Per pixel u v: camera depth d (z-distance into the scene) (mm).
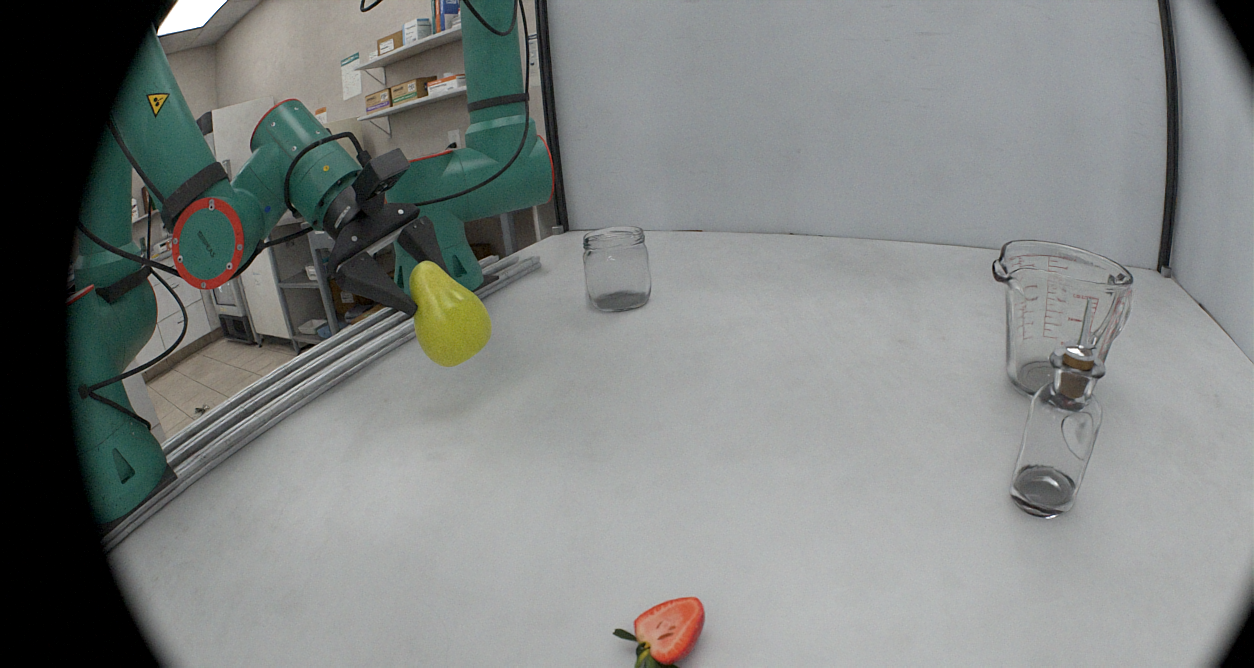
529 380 586
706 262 929
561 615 301
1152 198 748
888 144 928
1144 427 390
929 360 558
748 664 262
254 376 2757
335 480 425
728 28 944
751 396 525
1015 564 294
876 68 878
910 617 275
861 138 942
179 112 293
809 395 518
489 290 868
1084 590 257
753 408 505
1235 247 501
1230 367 447
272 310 2944
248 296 3036
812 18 881
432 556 345
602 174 1176
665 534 365
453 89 2315
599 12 1021
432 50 2521
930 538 332
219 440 447
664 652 257
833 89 924
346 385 602
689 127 1061
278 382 573
